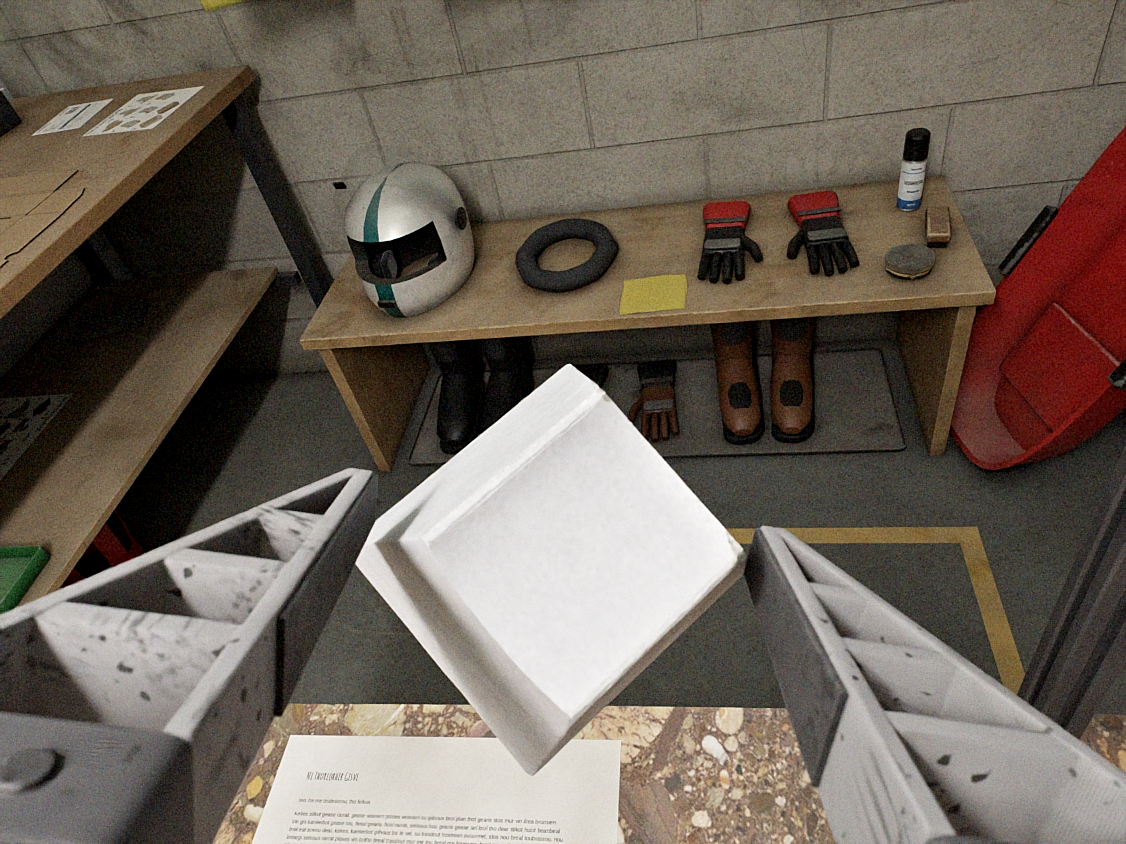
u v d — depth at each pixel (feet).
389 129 5.888
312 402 7.435
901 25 4.969
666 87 5.413
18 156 4.906
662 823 1.368
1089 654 0.963
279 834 1.475
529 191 6.095
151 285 6.557
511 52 5.383
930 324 5.439
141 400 5.344
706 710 1.498
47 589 4.202
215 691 0.255
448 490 0.458
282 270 6.947
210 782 0.257
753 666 4.721
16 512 4.715
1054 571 4.825
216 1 4.364
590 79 5.440
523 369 6.684
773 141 5.580
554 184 6.027
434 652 0.548
